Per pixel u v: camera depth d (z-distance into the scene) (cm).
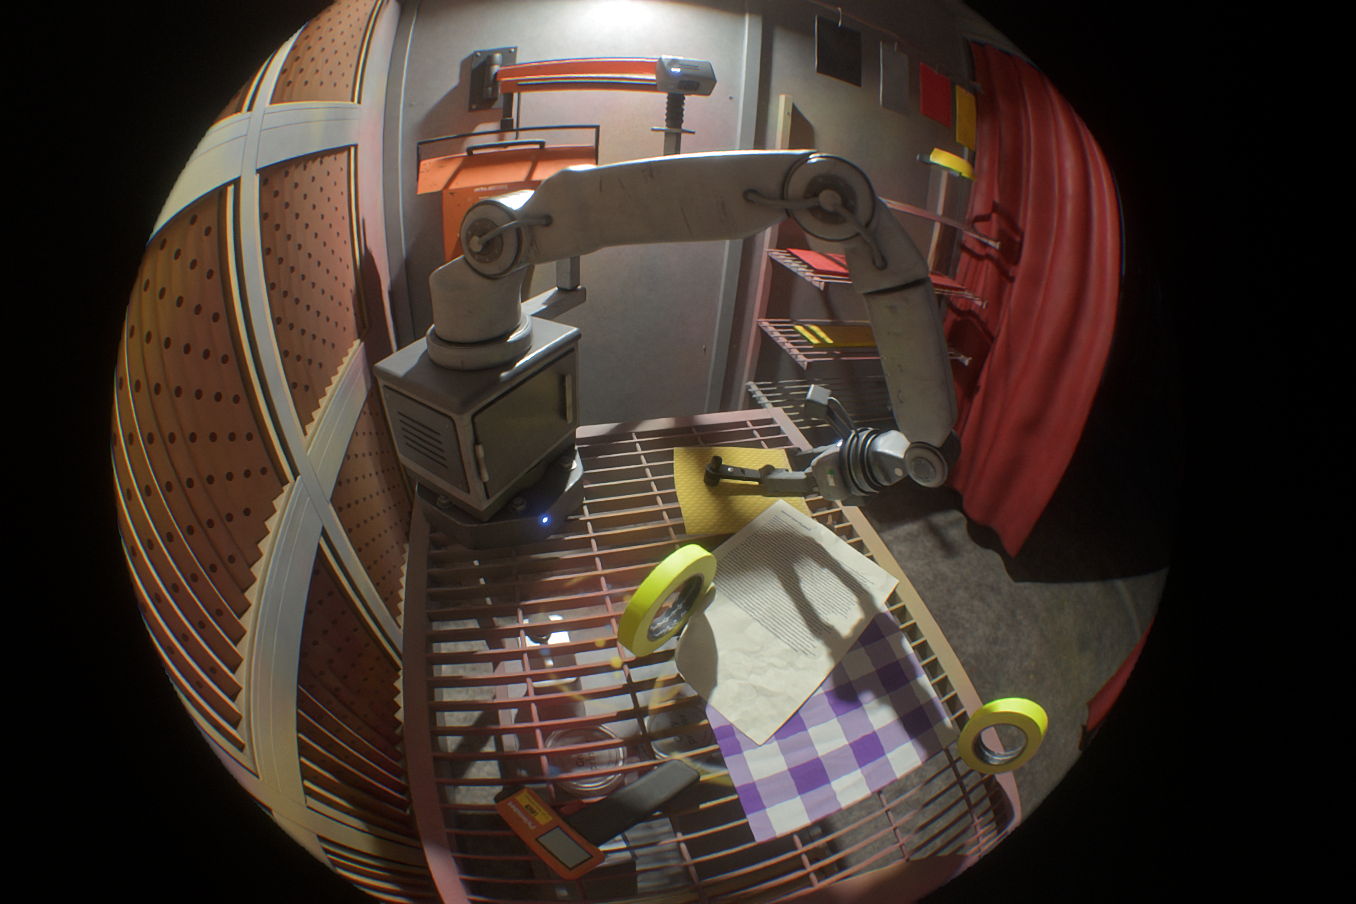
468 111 94.9
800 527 62.3
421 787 30.6
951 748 97.9
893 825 27.5
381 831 42.1
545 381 53.9
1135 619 104.5
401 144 95.2
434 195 107.7
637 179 33.8
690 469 71.0
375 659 80.2
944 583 155.6
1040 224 106.4
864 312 166.2
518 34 84.3
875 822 82.4
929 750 34.4
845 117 117.7
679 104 67.0
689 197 33.3
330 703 52.4
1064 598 138.8
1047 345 116.6
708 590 49.5
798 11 90.2
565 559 56.6
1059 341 112.0
